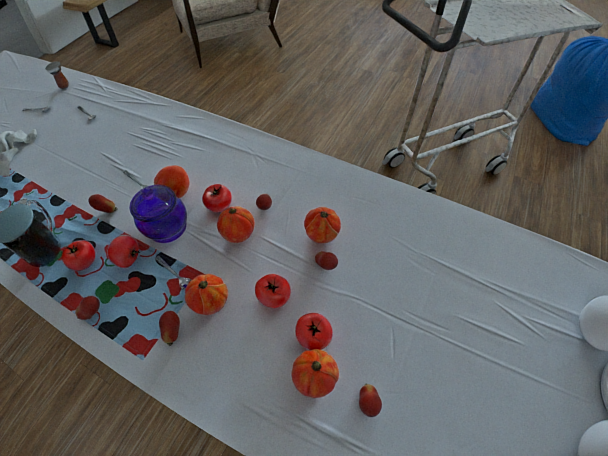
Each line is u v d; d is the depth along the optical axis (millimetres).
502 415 648
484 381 686
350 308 774
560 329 739
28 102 1205
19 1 2401
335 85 2465
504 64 2667
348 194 951
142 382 686
